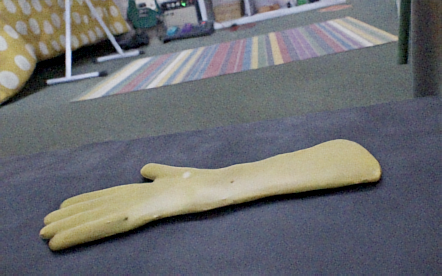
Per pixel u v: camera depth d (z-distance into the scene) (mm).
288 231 336
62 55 3067
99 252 366
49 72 2765
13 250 403
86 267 350
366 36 1653
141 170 495
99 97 1630
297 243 320
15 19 2135
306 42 1825
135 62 2378
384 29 1735
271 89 1225
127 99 1506
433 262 276
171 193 413
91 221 399
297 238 325
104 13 3085
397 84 1020
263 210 374
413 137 453
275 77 1356
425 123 481
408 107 538
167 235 368
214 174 438
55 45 2409
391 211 335
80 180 534
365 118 533
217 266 313
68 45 2230
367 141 467
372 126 504
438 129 460
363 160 393
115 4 3263
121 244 371
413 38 582
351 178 376
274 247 321
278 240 328
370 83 1074
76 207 429
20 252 397
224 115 1077
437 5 550
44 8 2390
